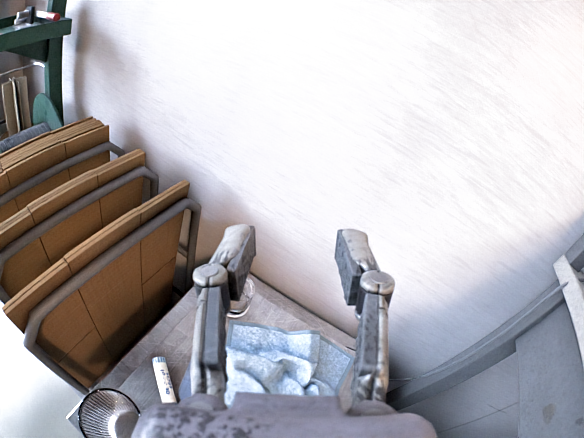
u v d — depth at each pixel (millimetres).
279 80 422
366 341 67
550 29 213
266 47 400
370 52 345
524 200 343
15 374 502
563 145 278
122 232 407
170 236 588
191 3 401
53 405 518
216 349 63
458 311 490
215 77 464
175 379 377
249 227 124
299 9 348
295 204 531
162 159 632
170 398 335
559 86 245
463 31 276
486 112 316
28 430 406
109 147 566
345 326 647
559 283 320
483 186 366
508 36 250
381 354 63
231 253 103
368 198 462
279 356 437
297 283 639
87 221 484
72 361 429
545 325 314
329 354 505
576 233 316
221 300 85
